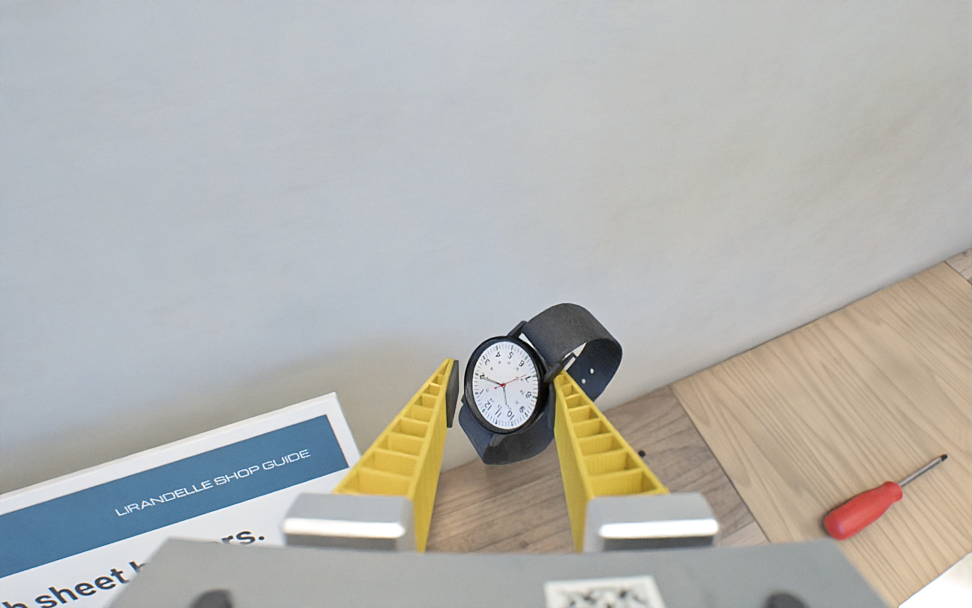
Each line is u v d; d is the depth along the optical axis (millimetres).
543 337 179
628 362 480
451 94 202
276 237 220
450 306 308
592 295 362
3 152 148
